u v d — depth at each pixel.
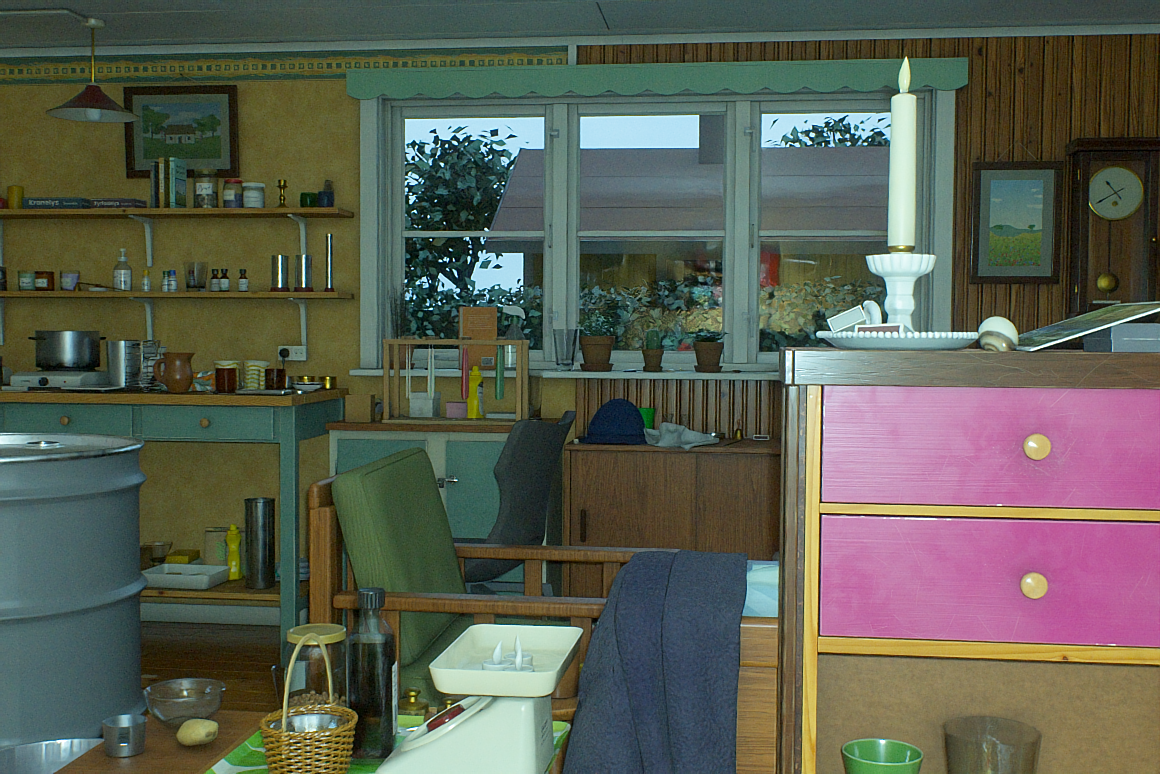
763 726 1.577
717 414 4.715
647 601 1.585
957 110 4.571
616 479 4.375
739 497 4.346
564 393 4.794
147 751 1.872
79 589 2.669
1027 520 1.298
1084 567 1.292
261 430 4.304
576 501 4.395
